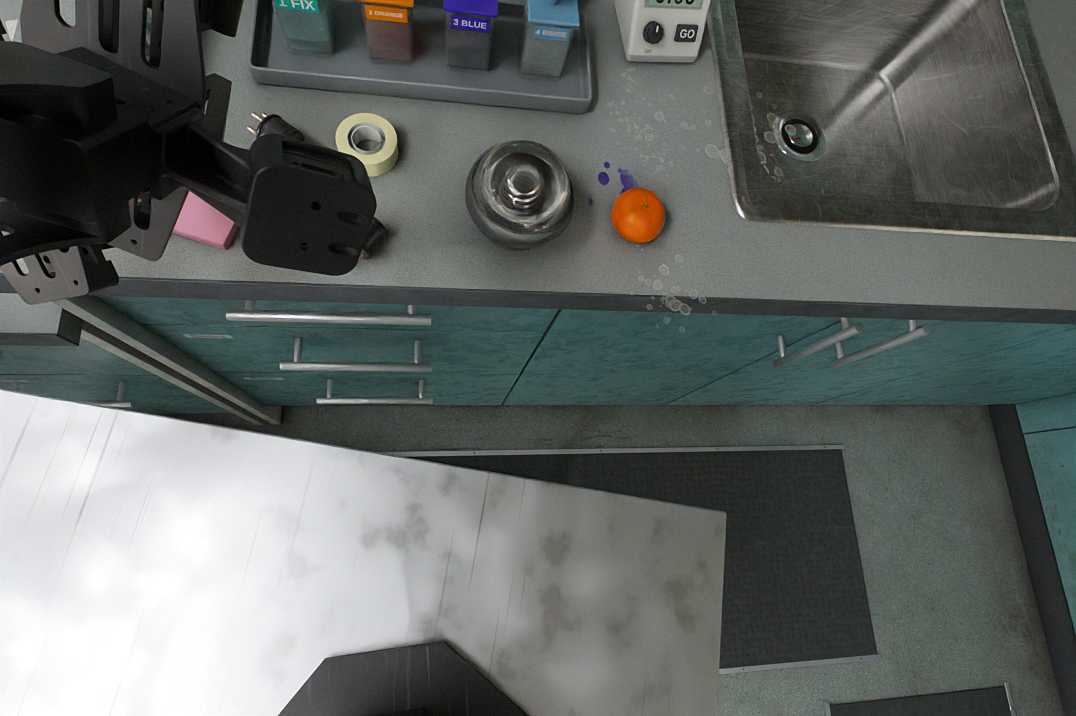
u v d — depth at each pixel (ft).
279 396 3.591
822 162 2.760
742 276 1.845
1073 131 2.312
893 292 1.936
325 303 2.065
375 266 1.633
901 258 1.981
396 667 1.283
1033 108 2.306
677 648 1.430
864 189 2.762
